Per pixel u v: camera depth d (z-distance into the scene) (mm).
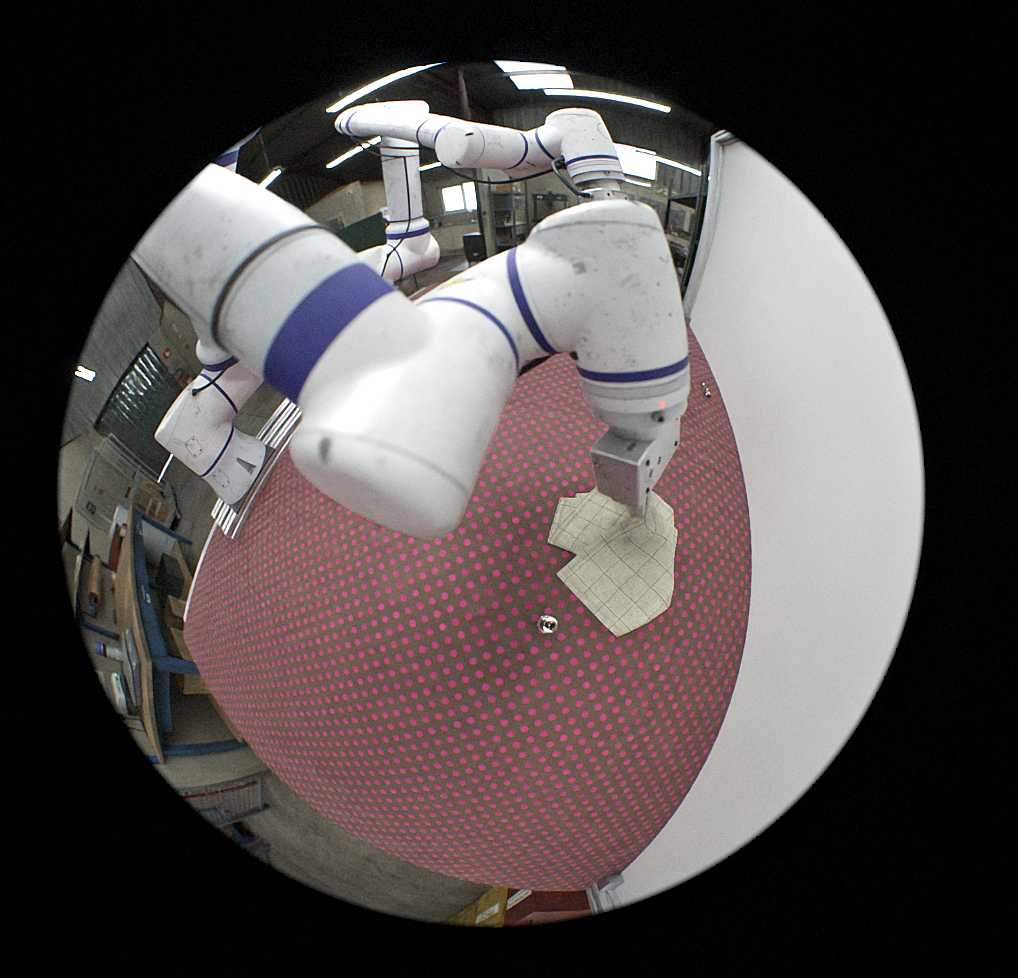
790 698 87
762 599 245
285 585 377
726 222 228
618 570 337
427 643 324
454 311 119
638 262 90
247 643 315
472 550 386
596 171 147
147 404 1582
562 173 2340
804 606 144
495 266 135
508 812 174
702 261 468
